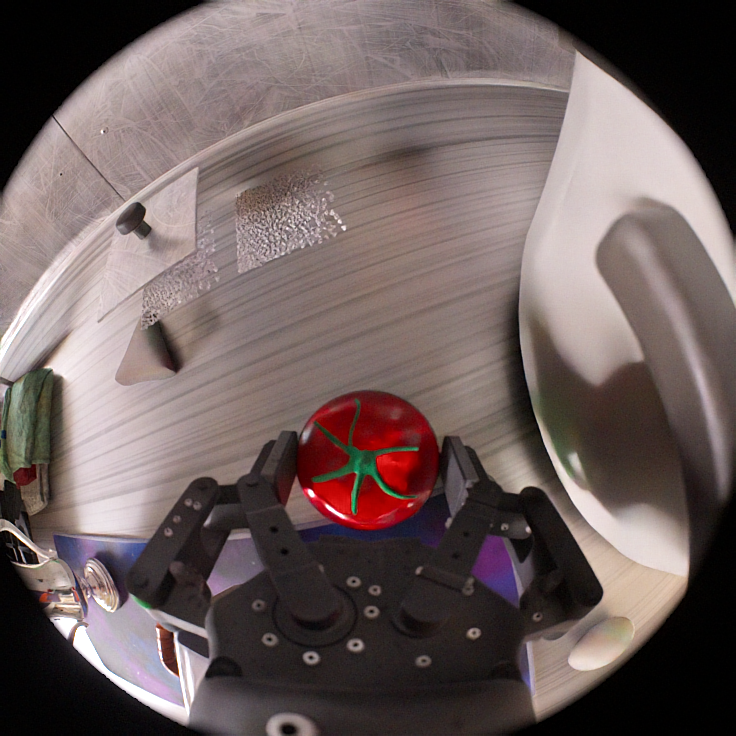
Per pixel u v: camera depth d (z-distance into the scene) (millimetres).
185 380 213
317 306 213
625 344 61
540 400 127
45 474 209
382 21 120
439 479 165
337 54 149
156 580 56
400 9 107
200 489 96
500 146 247
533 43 128
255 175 228
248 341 213
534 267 123
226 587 157
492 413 171
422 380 185
